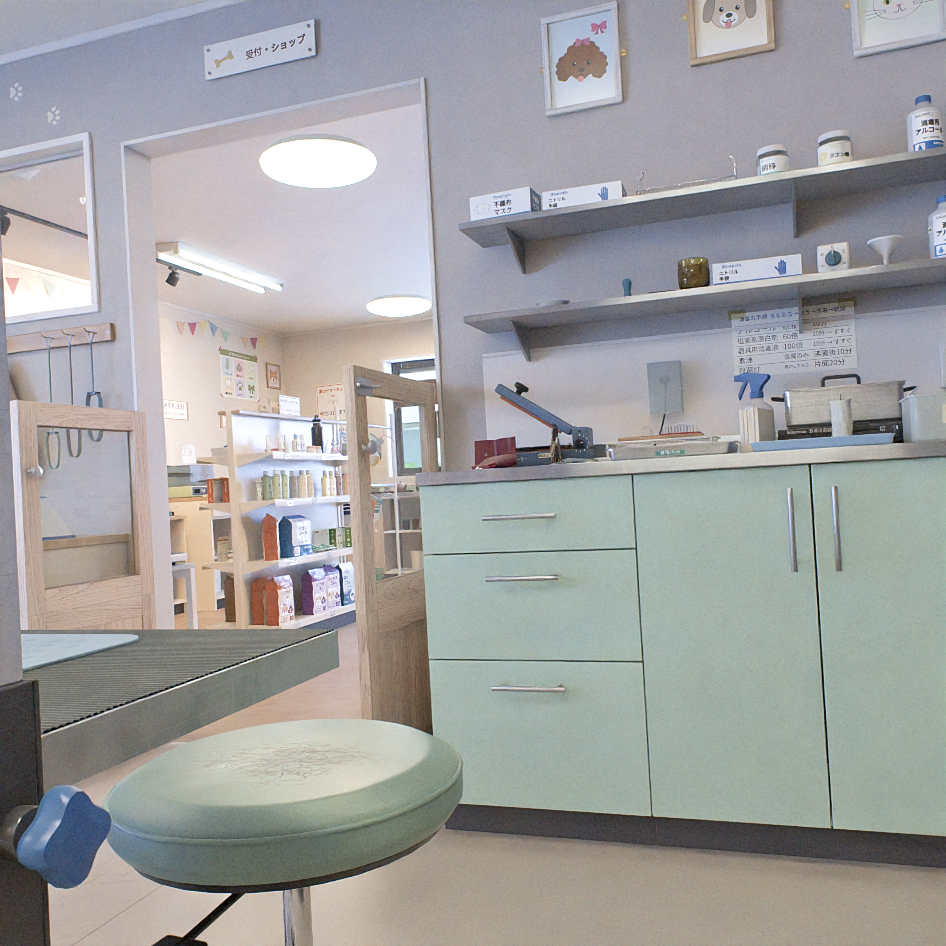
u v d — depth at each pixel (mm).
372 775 803
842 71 2307
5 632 316
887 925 1594
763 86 2369
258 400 8405
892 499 1786
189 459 7381
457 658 2087
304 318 8170
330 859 725
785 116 2352
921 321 2250
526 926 1659
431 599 2107
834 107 2313
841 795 1820
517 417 2593
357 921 1714
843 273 2114
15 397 3143
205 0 2911
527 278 2580
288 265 6275
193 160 4260
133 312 3021
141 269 3072
